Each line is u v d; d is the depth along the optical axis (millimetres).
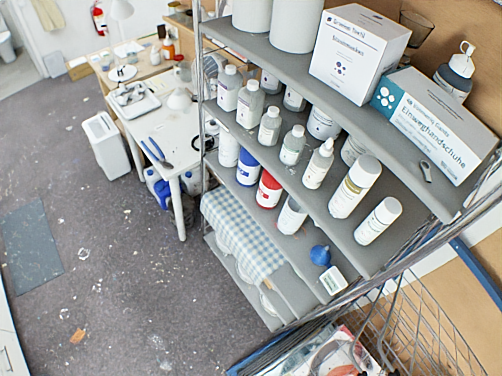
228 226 1372
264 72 922
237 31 681
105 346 1703
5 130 3046
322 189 741
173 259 1996
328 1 686
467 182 364
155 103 1581
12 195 2481
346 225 674
